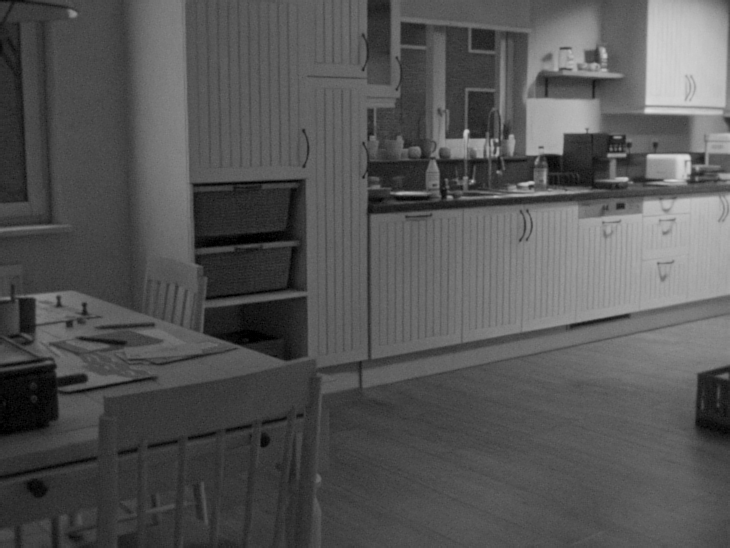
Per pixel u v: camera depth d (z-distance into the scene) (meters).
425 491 3.430
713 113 6.701
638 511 3.230
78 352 2.167
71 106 4.313
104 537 1.408
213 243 4.726
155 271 2.984
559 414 4.364
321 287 4.543
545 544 2.976
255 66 4.179
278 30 4.231
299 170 4.376
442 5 5.538
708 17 6.514
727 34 7.245
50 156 4.389
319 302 4.545
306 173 4.401
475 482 3.516
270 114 4.253
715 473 3.584
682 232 6.211
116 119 4.449
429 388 4.824
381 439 4.020
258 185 4.293
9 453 1.493
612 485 3.474
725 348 5.677
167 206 4.226
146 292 3.024
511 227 5.246
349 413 4.397
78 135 4.348
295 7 4.268
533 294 5.412
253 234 4.751
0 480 1.477
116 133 4.456
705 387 4.120
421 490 3.440
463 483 3.507
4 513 1.564
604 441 3.974
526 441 3.983
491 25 5.776
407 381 4.962
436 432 4.111
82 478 1.543
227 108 4.119
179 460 1.464
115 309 2.735
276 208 4.390
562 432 4.100
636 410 4.417
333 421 4.275
